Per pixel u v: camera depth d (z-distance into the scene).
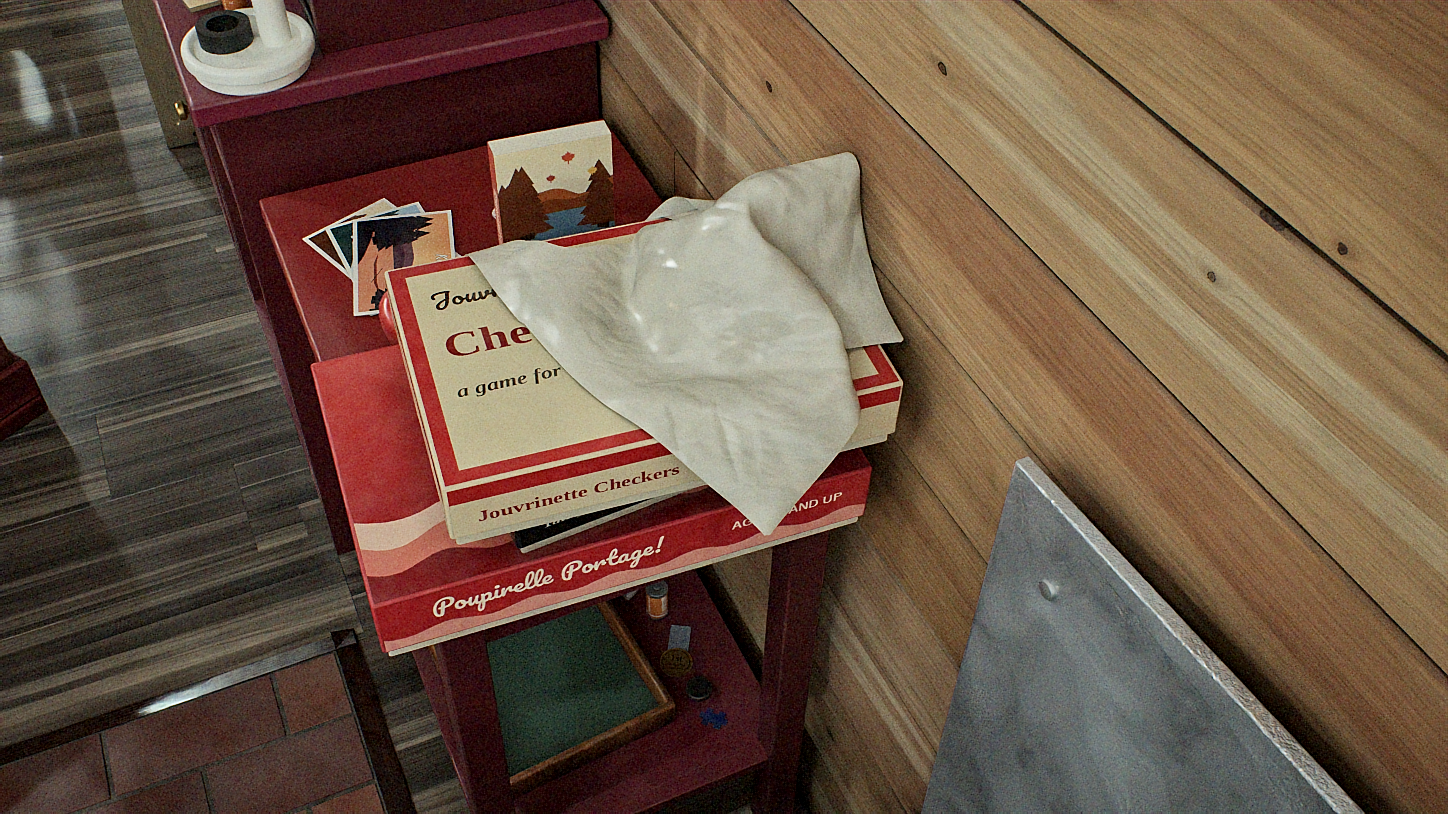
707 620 1.614
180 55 1.373
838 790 1.502
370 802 1.613
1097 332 0.801
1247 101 0.639
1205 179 0.679
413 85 1.445
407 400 1.120
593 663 1.559
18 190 2.452
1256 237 0.658
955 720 1.055
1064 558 0.831
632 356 0.997
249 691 1.716
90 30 2.840
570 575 1.031
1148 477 0.797
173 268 2.308
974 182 0.878
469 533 0.946
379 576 0.994
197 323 2.213
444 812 1.618
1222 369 0.708
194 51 1.329
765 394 0.957
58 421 2.054
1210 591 0.774
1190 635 0.748
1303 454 0.671
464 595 1.002
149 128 2.596
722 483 0.942
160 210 2.419
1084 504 0.869
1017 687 0.938
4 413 2.001
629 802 1.447
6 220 2.391
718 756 1.487
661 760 1.483
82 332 2.193
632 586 1.077
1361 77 0.575
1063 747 0.905
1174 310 0.730
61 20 2.866
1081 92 0.750
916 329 1.013
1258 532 0.720
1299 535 0.692
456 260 1.075
